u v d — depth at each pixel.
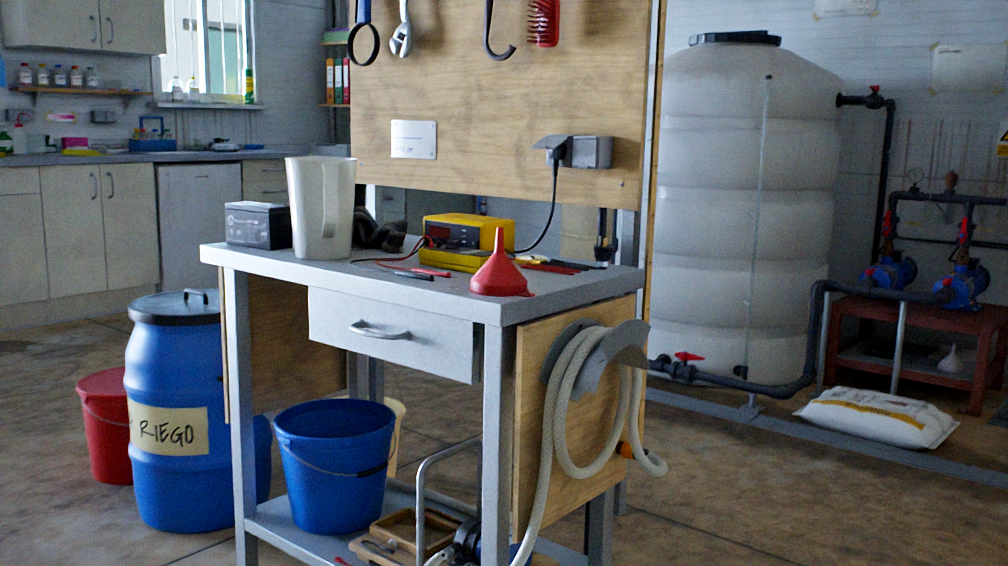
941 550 2.365
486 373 1.473
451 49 1.947
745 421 3.353
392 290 1.537
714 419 3.364
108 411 2.596
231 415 2.007
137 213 4.839
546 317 1.489
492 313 1.393
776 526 2.484
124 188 4.760
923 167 4.009
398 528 1.935
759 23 4.405
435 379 3.793
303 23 6.227
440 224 1.843
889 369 3.655
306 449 1.890
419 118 2.040
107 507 2.510
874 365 3.692
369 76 2.129
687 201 3.664
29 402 3.384
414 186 2.082
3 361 3.918
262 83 6.028
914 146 4.021
